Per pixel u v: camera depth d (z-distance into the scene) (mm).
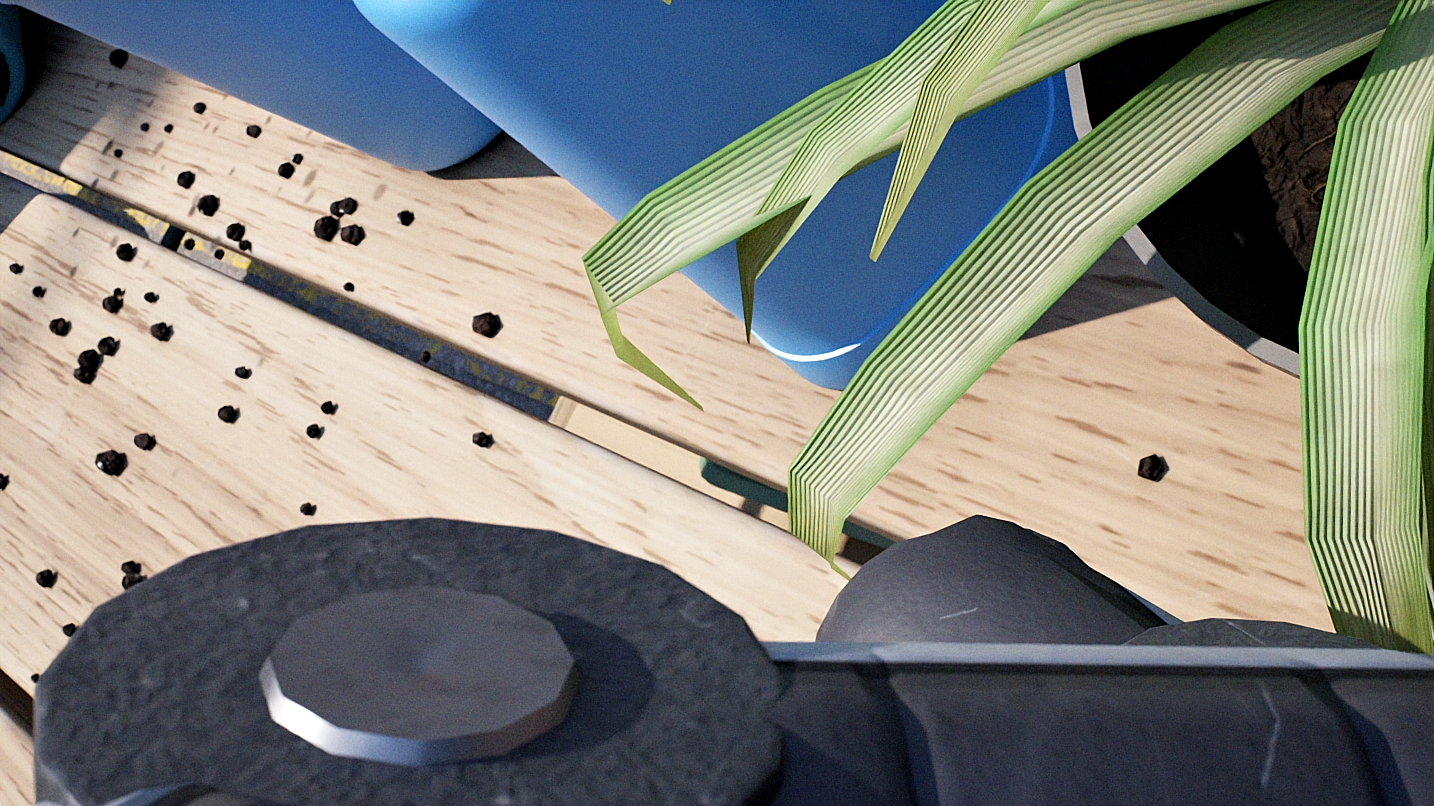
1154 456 270
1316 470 120
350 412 395
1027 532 111
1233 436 264
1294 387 261
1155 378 276
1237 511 260
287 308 424
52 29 547
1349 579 116
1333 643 98
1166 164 152
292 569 51
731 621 50
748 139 168
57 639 435
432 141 385
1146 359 278
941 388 148
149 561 422
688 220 167
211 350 436
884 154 161
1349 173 131
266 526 400
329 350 407
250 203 447
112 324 469
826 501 150
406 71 367
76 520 447
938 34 157
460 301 384
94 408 460
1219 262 183
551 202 377
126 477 440
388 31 255
